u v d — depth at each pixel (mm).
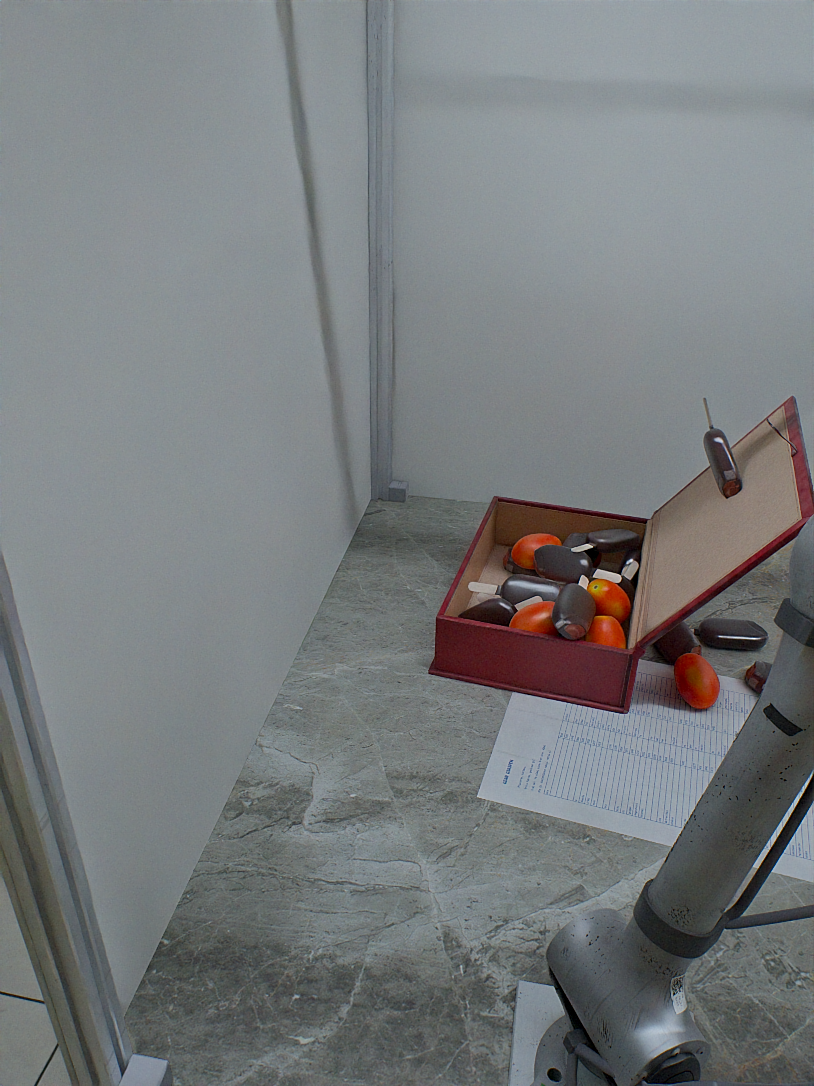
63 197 514
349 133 1113
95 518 591
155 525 682
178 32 633
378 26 1143
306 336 1024
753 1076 688
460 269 1302
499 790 938
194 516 756
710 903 549
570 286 1285
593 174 1204
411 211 1274
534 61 1150
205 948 777
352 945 781
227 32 716
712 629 1151
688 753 989
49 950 571
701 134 1156
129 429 624
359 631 1177
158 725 729
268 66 813
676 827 898
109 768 650
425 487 1497
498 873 848
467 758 979
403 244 1300
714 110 1139
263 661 995
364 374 1345
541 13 1122
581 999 607
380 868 852
